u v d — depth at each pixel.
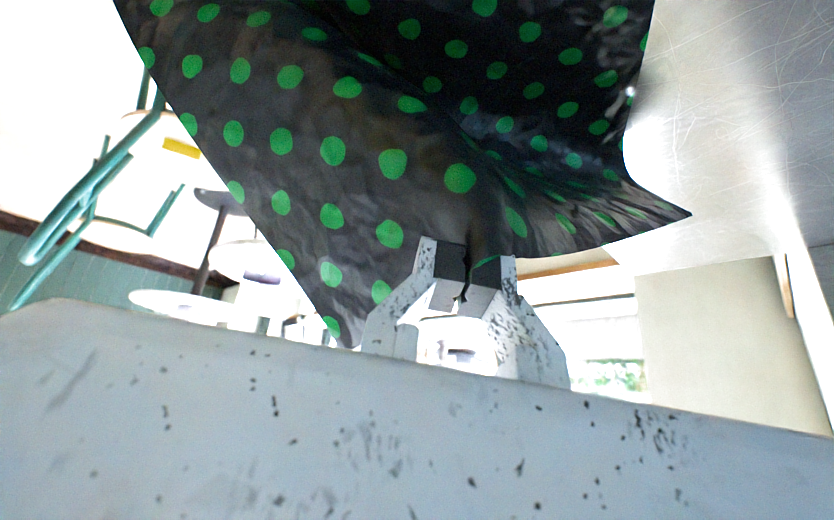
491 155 0.229
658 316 1.278
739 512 0.072
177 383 0.071
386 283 0.151
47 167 2.277
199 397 0.070
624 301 1.679
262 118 0.163
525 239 0.130
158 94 1.044
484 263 0.116
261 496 0.062
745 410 1.053
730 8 0.170
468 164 0.131
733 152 0.255
